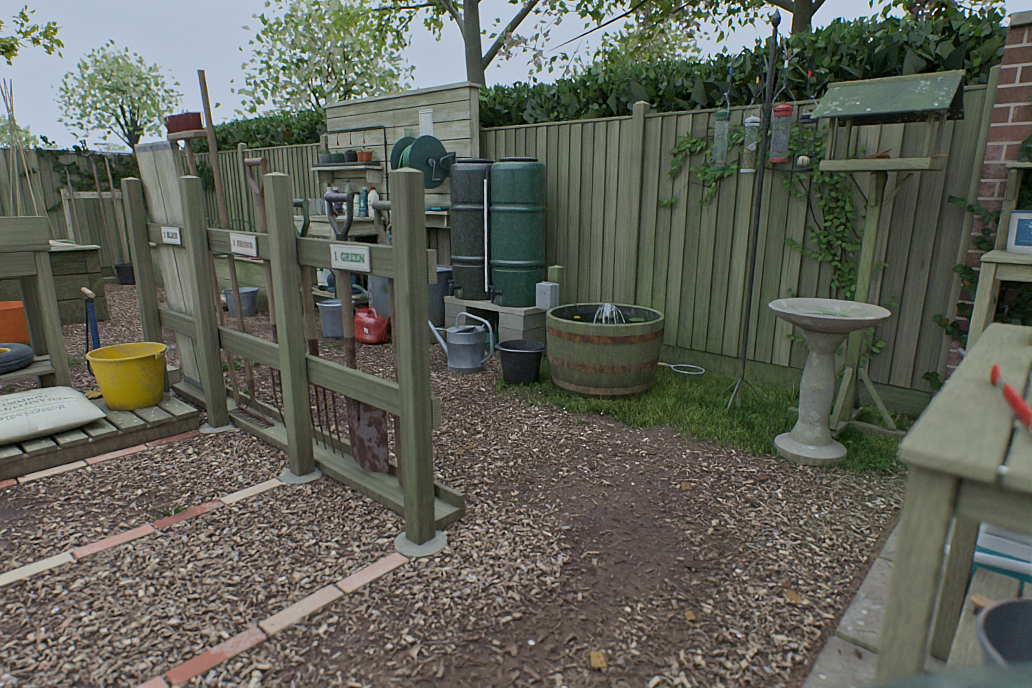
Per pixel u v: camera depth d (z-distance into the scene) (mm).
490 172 4091
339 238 2081
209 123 2526
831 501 2239
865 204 2669
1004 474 627
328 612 1619
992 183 2632
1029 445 682
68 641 1520
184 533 1998
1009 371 966
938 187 2789
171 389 3404
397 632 1561
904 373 3015
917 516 703
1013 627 949
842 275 3085
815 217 3159
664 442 2753
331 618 1611
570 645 1518
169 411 2835
